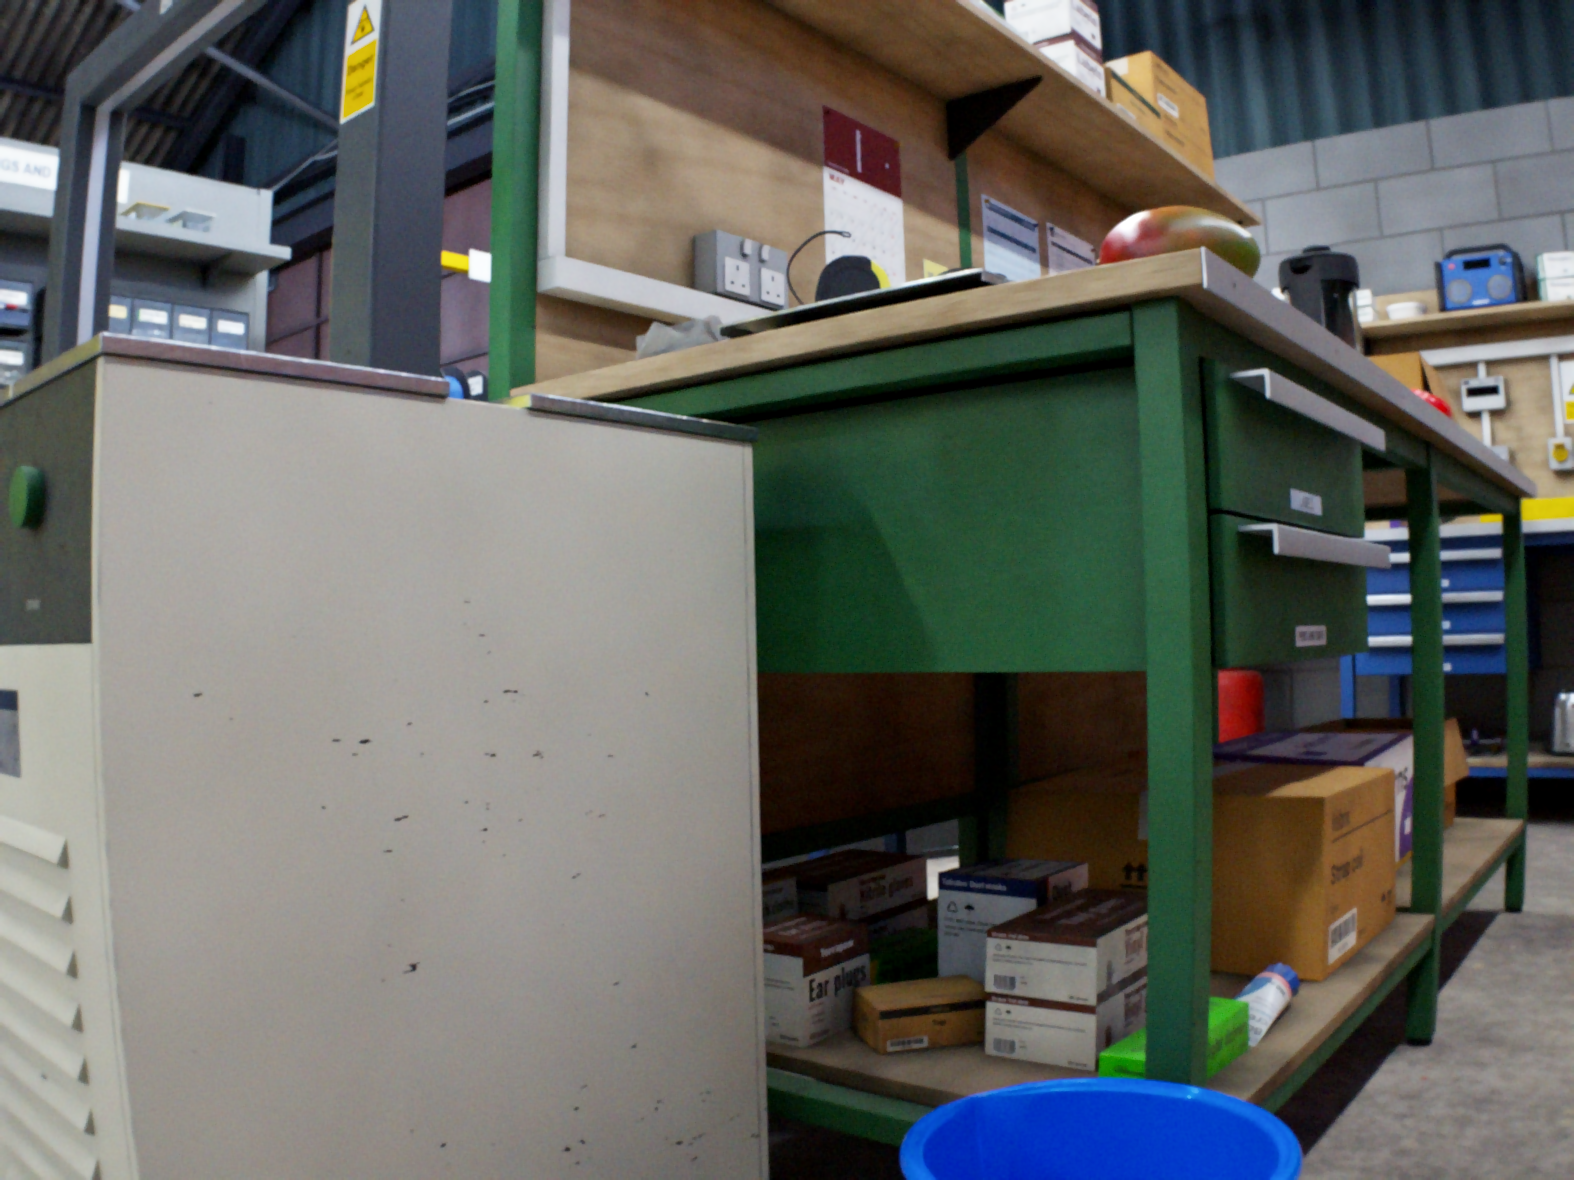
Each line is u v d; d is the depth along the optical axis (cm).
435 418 87.7
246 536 76.3
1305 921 141.9
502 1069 89.8
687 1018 104.9
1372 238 439.9
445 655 87.9
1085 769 184.6
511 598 92.6
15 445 79.5
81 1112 72.7
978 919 140.2
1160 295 96.4
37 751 75.9
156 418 71.6
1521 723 243.9
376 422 84.0
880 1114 113.1
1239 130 495.3
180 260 322.1
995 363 106.4
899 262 205.3
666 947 103.4
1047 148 241.3
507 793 91.6
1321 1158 134.8
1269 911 144.8
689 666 106.7
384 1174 81.3
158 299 310.2
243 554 76.1
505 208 144.6
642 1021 100.9
